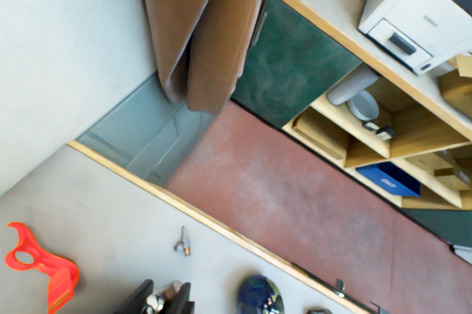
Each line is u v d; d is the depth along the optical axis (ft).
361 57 2.393
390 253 4.810
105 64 0.810
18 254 0.665
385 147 3.848
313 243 4.209
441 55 2.192
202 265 0.838
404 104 4.059
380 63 2.341
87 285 0.694
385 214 5.251
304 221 4.338
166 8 0.610
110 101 0.967
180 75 1.112
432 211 4.435
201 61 0.856
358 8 2.711
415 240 5.262
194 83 1.003
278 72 3.259
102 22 0.693
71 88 0.731
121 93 1.008
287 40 2.694
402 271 4.726
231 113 4.788
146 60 1.039
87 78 0.769
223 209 3.831
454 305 4.870
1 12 0.454
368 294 4.191
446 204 4.229
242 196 4.067
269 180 4.433
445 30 2.004
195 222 0.894
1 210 0.692
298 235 4.161
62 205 0.755
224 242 0.903
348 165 4.801
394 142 3.876
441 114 2.489
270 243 3.891
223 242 0.902
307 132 4.625
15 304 0.621
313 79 3.024
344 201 4.942
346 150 4.849
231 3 0.608
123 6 0.732
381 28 2.256
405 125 3.870
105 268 0.728
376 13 2.168
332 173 5.165
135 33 0.862
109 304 0.695
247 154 4.497
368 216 5.022
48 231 0.713
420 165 3.918
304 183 4.733
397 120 4.152
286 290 0.915
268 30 2.710
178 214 0.882
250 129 4.800
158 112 1.555
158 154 2.188
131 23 0.811
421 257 5.104
